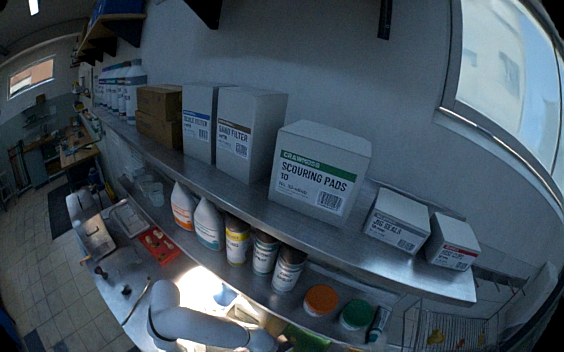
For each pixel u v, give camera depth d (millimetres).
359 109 360
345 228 282
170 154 414
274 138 363
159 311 298
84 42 632
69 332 467
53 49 1350
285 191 301
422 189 338
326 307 396
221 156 369
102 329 773
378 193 289
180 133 440
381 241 259
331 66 355
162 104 382
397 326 475
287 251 388
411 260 224
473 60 241
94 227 684
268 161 377
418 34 238
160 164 383
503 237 218
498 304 196
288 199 305
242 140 323
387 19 256
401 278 197
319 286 453
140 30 632
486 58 209
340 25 310
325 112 399
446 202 313
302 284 503
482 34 184
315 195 279
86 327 673
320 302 409
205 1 371
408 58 270
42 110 1698
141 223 1067
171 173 367
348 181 248
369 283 480
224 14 420
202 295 770
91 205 721
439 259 203
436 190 321
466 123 304
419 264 216
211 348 541
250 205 304
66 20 866
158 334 246
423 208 263
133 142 445
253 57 432
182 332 247
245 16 397
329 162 252
